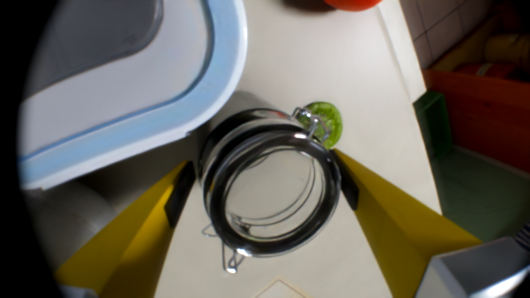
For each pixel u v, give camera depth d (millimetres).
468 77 1053
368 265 288
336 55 181
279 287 242
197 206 180
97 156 74
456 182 1251
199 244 192
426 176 271
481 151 1264
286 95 177
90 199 122
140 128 77
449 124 1374
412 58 233
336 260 261
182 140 160
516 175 1071
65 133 70
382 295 330
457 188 1222
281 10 156
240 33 79
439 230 53
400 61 228
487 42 1321
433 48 1309
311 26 166
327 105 187
